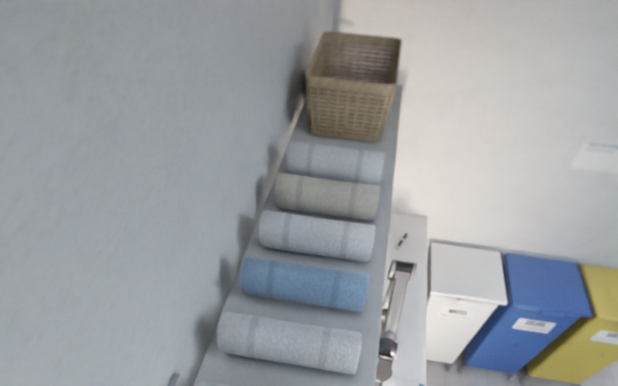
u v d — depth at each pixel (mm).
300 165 791
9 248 233
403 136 1697
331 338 517
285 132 929
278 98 808
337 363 521
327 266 687
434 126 1638
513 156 1684
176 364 513
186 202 461
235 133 588
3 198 224
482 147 1675
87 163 286
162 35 354
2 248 228
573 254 2057
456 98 1534
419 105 1580
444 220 2024
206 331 609
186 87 414
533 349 2187
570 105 1484
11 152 224
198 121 456
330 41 975
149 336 426
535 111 1522
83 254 299
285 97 868
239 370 564
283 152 944
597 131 1542
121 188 332
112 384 369
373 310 632
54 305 277
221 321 528
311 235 649
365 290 576
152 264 406
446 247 2083
